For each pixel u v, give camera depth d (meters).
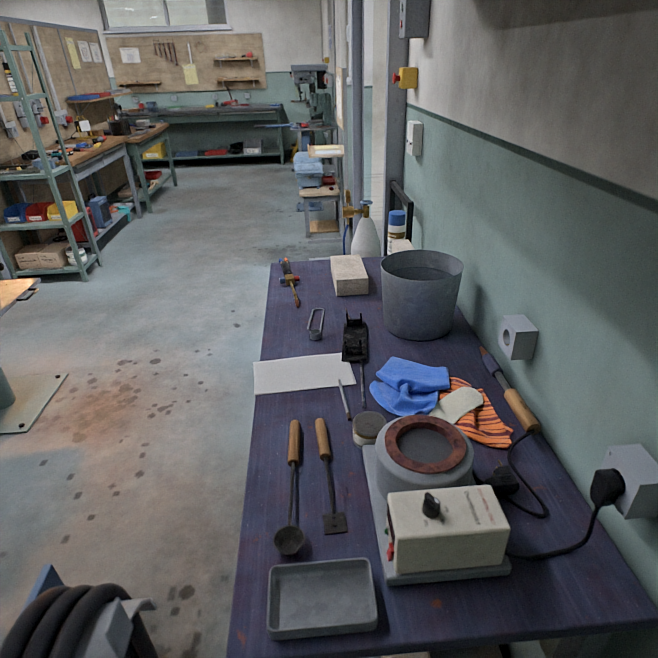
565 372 0.906
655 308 0.659
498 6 1.094
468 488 0.739
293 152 8.112
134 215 5.562
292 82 7.945
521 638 0.673
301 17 7.476
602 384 0.792
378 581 0.735
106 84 5.997
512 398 1.026
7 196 3.815
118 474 2.057
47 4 7.138
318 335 1.359
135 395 2.544
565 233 0.874
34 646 0.520
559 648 0.841
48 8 7.164
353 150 3.606
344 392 1.152
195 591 1.593
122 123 5.142
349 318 1.470
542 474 0.911
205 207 5.778
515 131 1.050
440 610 0.694
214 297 3.570
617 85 0.707
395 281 1.269
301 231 4.872
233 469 2.063
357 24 3.181
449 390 1.136
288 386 1.176
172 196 6.299
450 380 1.174
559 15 0.848
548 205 0.929
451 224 1.552
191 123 8.152
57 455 2.168
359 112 3.469
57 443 2.237
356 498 0.874
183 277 3.919
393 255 1.411
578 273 0.841
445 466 0.773
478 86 1.246
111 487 1.995
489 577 0.736
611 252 0.746
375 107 3.406
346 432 1.029
